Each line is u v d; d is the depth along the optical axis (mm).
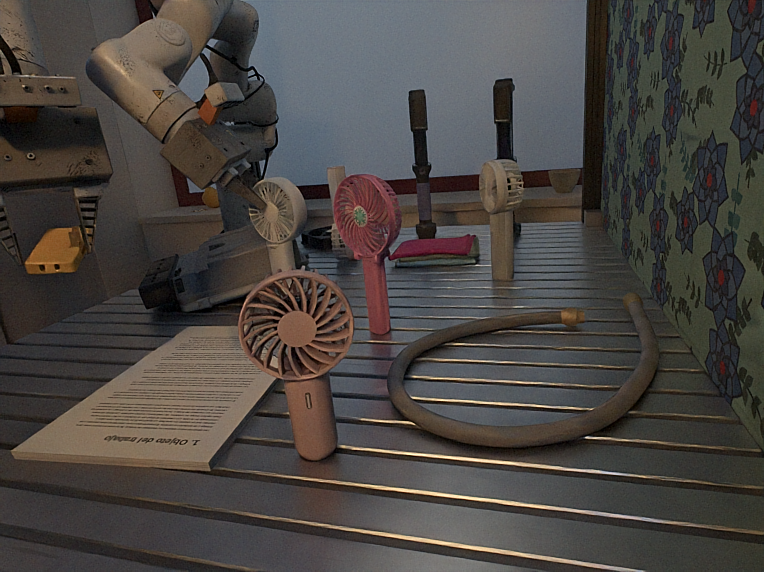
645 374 472
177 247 2014
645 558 298
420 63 1778
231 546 337
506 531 328
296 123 1983
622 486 357
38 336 781
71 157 484
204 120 679
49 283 1937
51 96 431
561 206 1525
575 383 498
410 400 463
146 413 500
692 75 528
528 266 900
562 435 402
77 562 336
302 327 377
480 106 1765
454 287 824
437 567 306
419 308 744
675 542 307
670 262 615
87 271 1859
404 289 838
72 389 590
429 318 709
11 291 2014
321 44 1859
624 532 318
